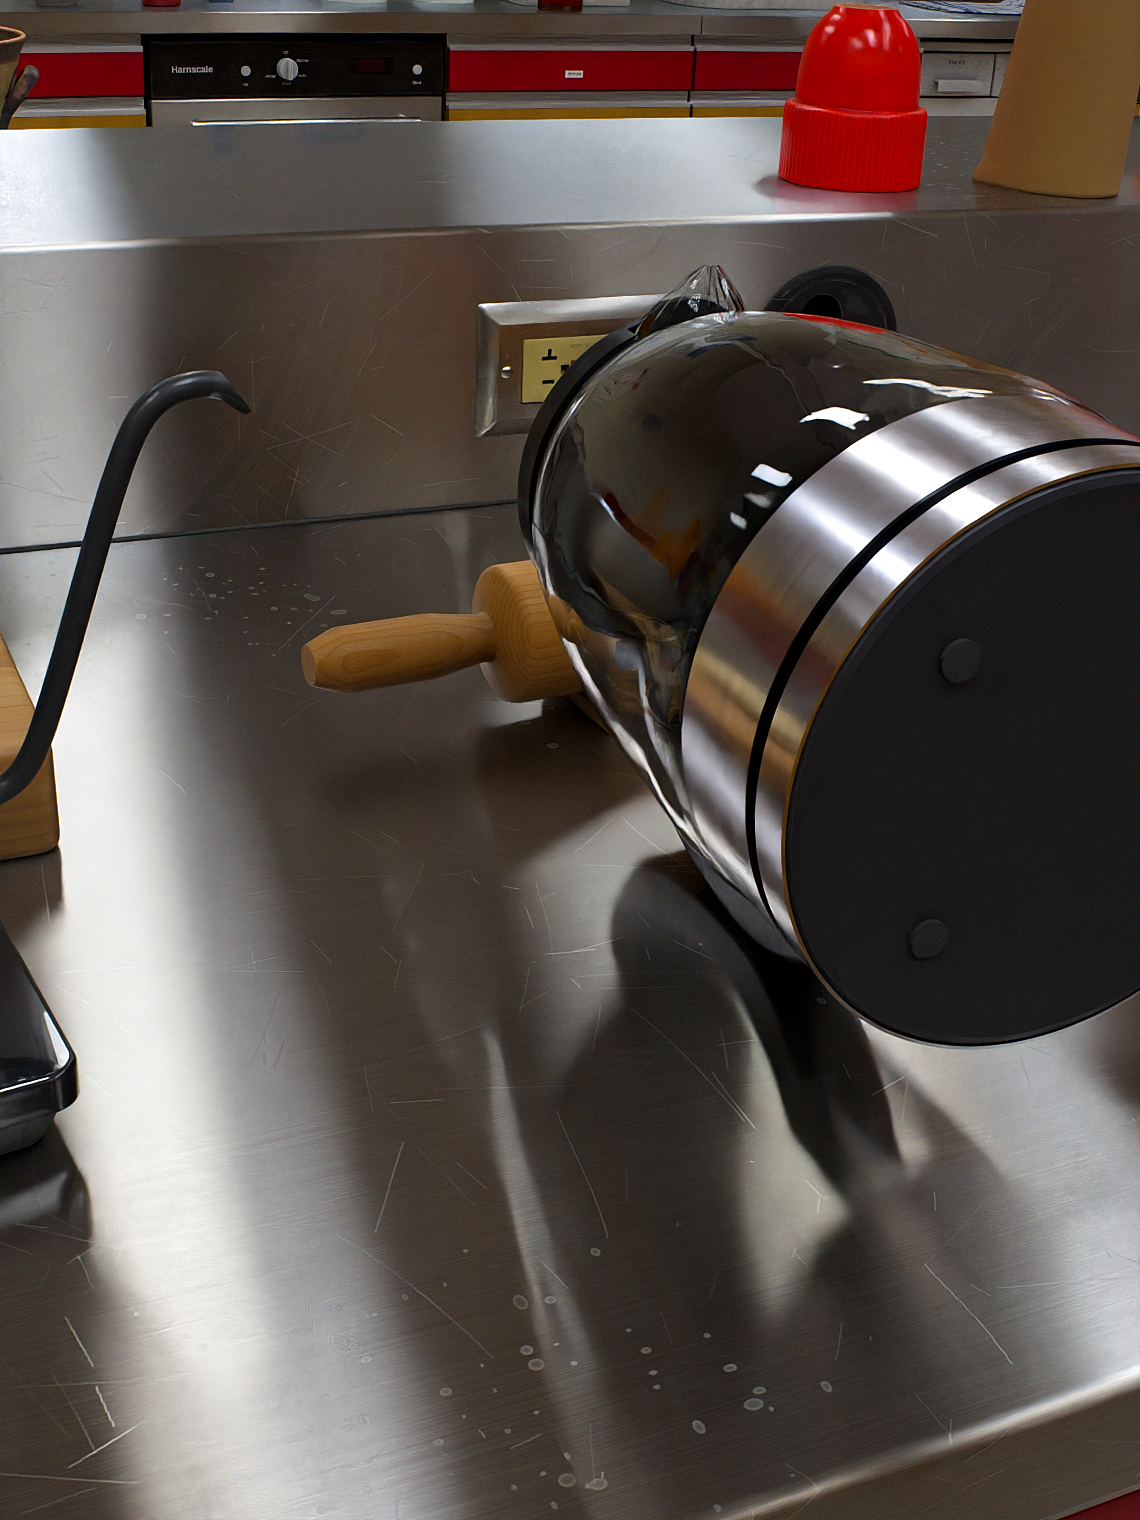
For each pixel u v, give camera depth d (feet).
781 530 1.438
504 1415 1.383
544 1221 1.580
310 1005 1.853
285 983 1.886
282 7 11.904
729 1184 1.635
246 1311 1.467
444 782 2.297
